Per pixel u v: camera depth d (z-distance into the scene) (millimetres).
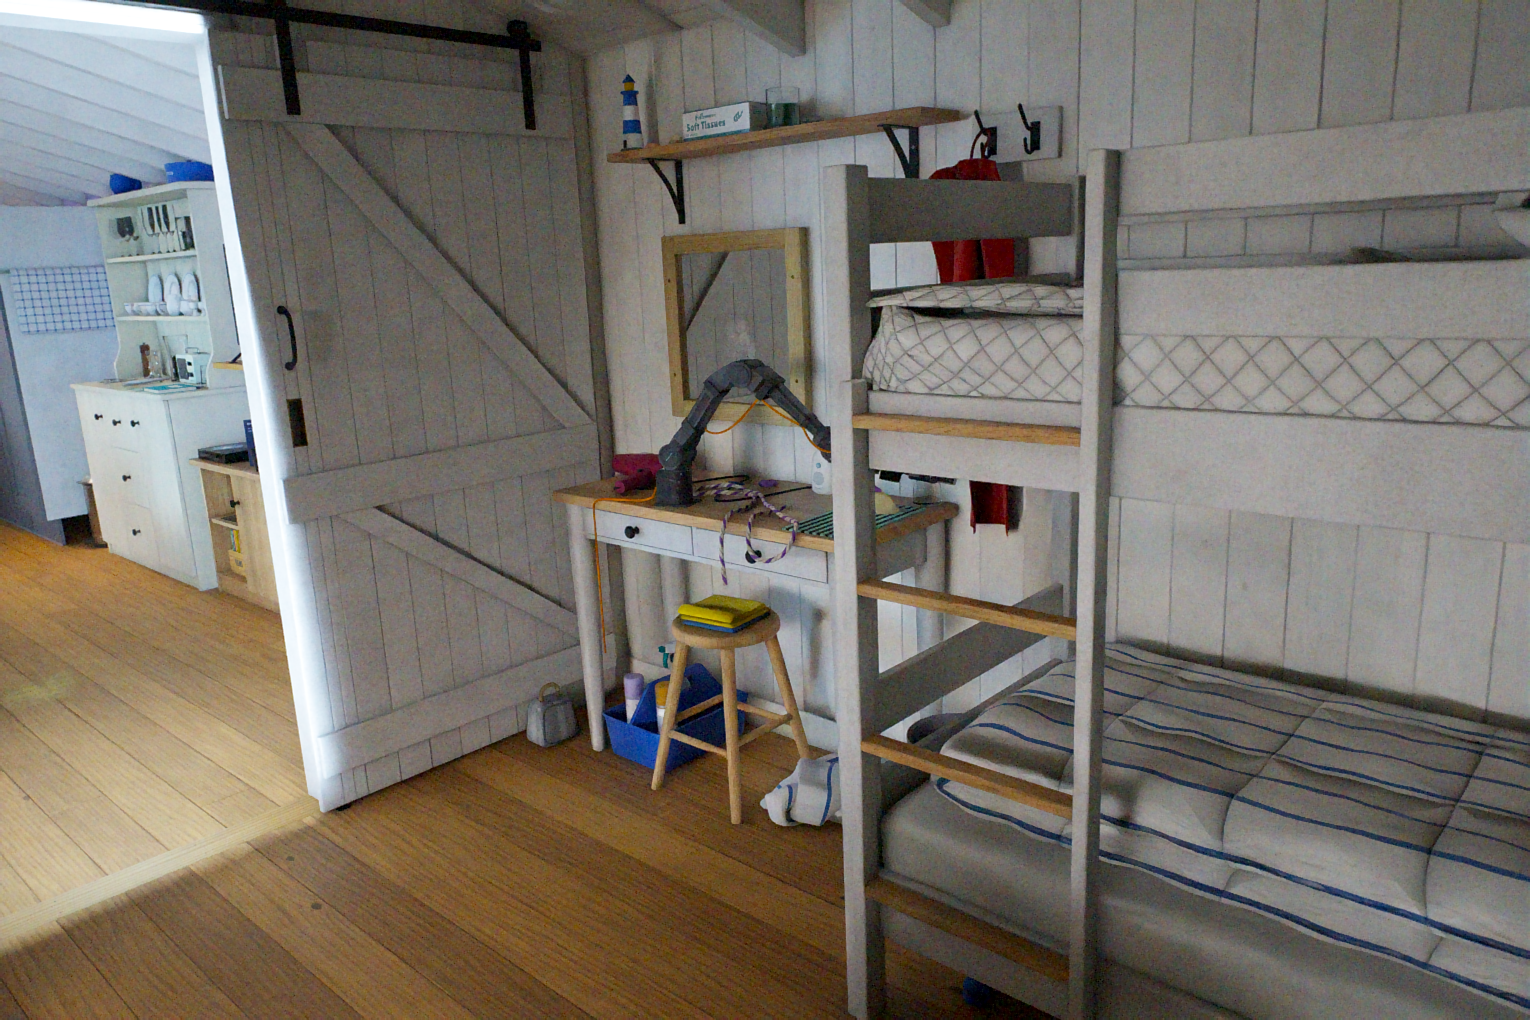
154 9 2296
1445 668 1934
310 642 2689
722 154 2840
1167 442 1365
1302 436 1256
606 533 2852
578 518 2898
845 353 1669
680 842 2568
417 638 2909
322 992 2091
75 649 4159
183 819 2795
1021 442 1504
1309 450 1254
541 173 3021
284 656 3969
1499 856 1399
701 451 3116
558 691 3149
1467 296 1124
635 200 3094
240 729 3340
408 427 2815
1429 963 1367
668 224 3025
